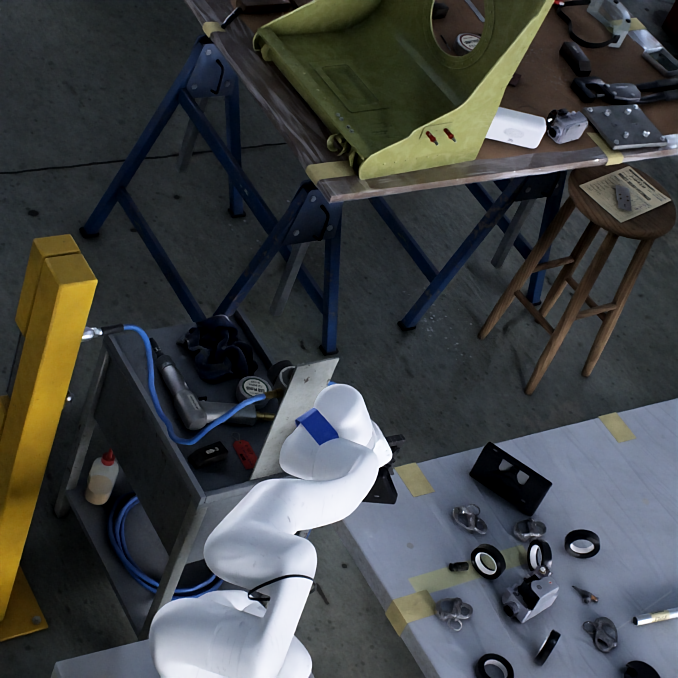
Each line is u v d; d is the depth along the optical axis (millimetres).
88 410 3197
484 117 3375
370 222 4524
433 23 3844
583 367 4343
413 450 3912
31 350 2660
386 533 2679
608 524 2857
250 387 3058
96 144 4401
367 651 3429
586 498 2888
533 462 2914
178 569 2989
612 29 4087
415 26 3561
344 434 2250
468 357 4228
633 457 3007
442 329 4279
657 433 3078
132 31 4848
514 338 4344
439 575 2648
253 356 3167
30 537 3379
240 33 3556
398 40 3591
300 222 3577
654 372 4421
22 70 4540
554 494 2870
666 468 3013
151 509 3050
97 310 3931
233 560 1988
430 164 3396
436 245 4540
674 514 2928
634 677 2590
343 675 3366
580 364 4349
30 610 3240
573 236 4775
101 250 4094
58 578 3325
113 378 3099
